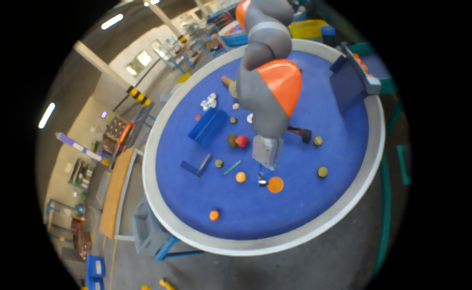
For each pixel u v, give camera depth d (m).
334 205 0.499
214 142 1.054
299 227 0.552
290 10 0.271
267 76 0.255
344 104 0.540
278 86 0.254
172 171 1.168
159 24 10.059
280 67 0.240
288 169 0.696
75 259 2.842
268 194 0.697
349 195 0.441
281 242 0.489
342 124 0.615
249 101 0.304
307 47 0.941
